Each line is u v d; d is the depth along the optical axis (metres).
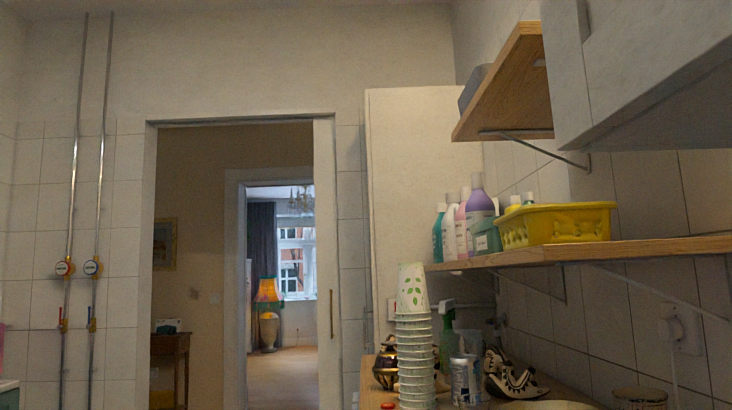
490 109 0.902
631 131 0.306
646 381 0.839
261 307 7.491
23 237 2.281
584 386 1.089
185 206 3.977
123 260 2.267
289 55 2.470
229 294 3.837
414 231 1.878
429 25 2.509
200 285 3.864
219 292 3.856
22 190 2.323
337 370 2.245
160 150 4.061
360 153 2.373
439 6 2.529
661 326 0.741
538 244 0.644
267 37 2.487
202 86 2.436
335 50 2.478
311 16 2.511
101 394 2.157
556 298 1.181
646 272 0.831
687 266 0.721
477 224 0.974
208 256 3.906
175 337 3.511
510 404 0.907
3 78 2.300
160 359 3.757
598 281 1.010
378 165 1.924
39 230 2.288
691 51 0.205
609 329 0.968
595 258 0.566
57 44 2.471
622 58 0.261
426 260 1.859
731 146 0.356
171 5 2.440
